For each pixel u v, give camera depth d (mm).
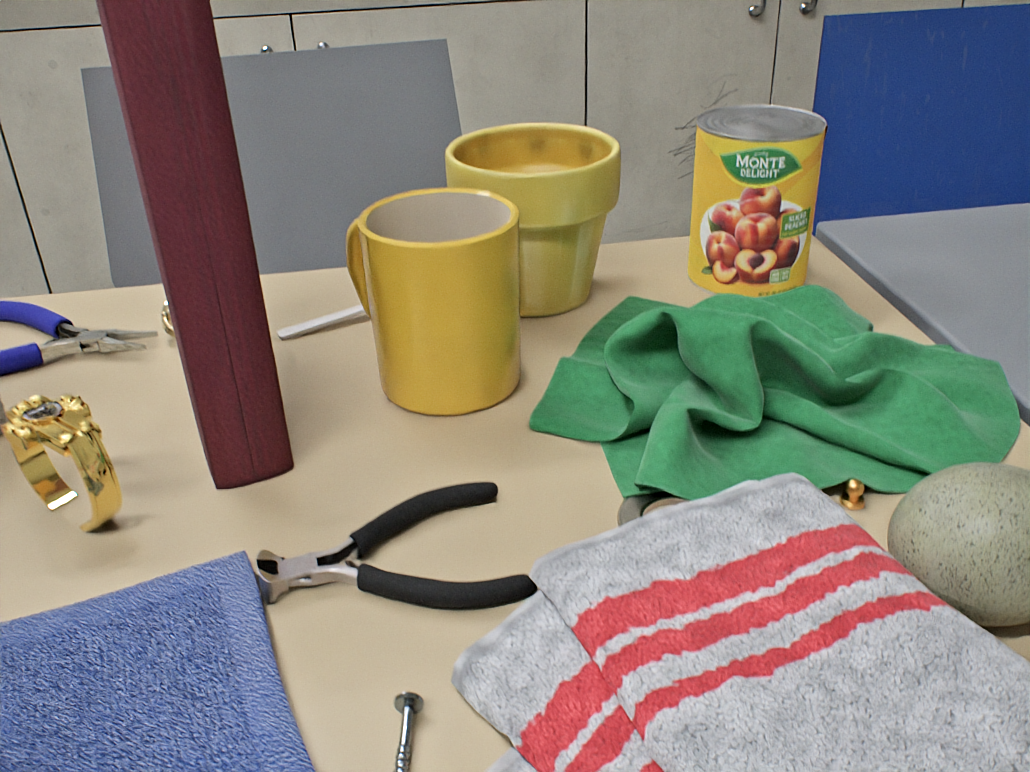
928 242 677
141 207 977
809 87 1794
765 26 1726
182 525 431
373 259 469
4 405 527
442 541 416
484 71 1691
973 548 332
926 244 674
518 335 509
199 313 408
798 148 560
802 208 584
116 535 427
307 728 333
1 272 1737
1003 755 266
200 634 367
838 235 693
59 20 1551
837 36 1034
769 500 382
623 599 335
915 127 1088
